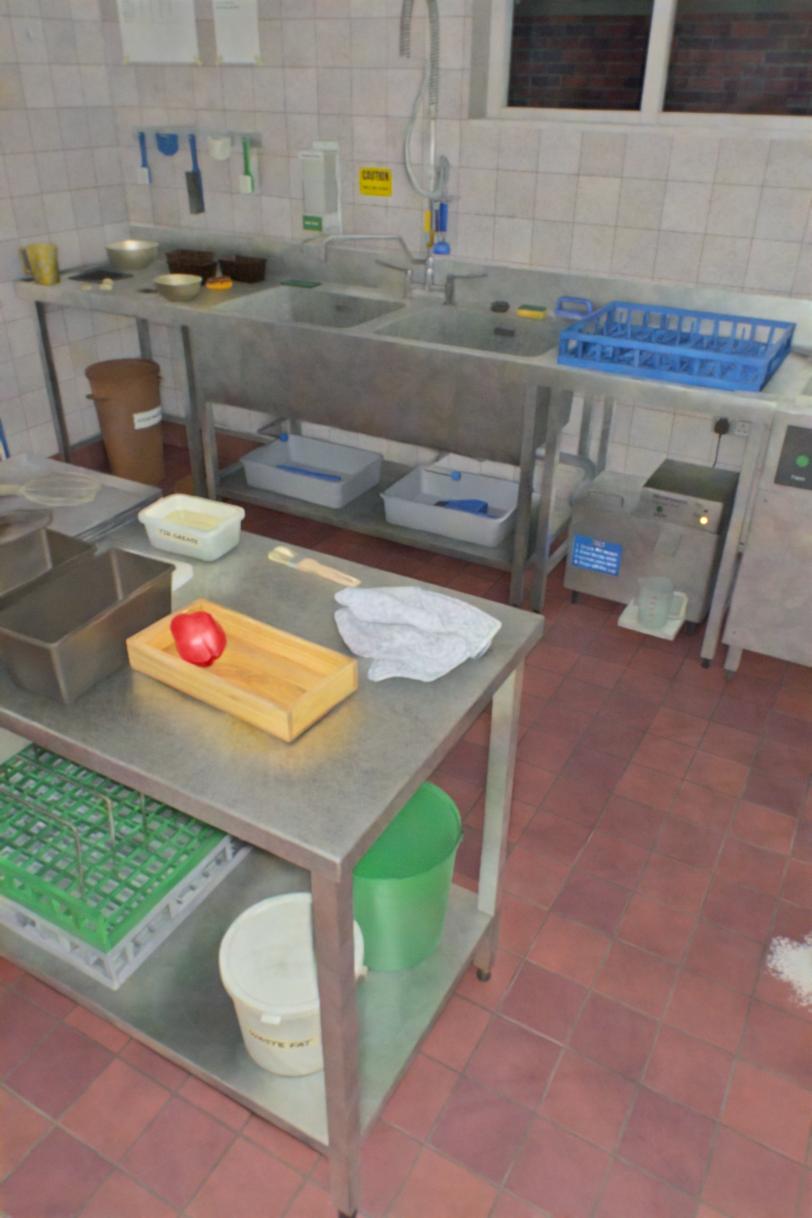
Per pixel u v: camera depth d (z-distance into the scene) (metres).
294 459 3.898
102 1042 1.788
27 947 1.717
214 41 3.506
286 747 1.183
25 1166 1.585
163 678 1.294
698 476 3.014
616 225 3.079
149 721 1.226
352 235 3.313
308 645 1.299
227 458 4.470
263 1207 1.533
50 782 2.084
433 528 3.299
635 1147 1.626
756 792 2.434
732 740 2.623
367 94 3.301
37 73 3.523
